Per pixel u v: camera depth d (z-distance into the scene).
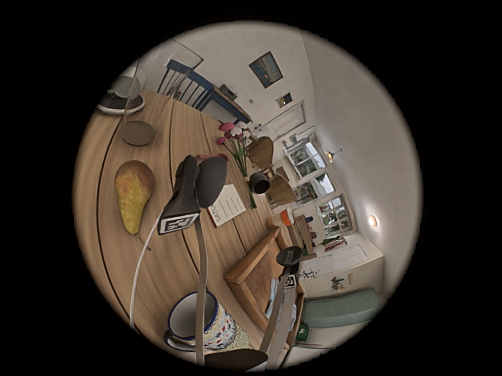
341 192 3.075
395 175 0.534
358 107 0.652
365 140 0.915
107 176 0.081
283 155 4.106
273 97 1.477
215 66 0.713
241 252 0.271
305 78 1.055
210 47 0.427
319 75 0.816
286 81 1.140
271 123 2.232
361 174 1.487
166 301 0.087
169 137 0.228
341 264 1.765
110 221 0.074
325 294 1.641
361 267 1.240
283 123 2.320
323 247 3.110
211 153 0.356
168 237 0.149
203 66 0.658
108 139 0.080
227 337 0.063
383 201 0.937
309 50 0.459
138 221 0.103
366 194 1.520
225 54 0.576
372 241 1.502
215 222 0.244
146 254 0.105
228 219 0.283
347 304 0.939
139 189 0.100
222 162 0.062
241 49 0.542
